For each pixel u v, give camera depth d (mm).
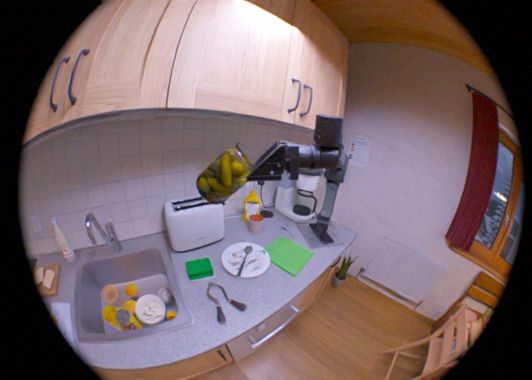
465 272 456
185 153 633
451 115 544
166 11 132
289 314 678
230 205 911
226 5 217
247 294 450
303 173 870
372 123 1148
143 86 217
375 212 1264
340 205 1548
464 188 548
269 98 460
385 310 1026
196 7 173
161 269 576
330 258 659
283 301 438
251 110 436
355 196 1407
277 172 314
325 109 695
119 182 452
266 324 501
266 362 661
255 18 293
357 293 1310
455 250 599
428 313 688
